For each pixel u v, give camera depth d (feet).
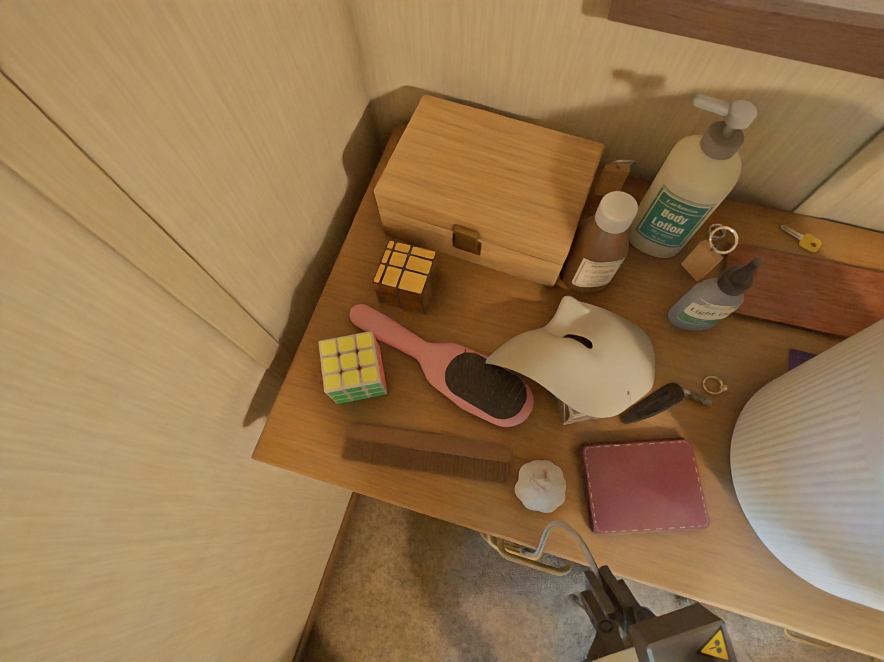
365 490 1.713
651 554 1.632
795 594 1.586
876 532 1.102
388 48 1.963
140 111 1.075
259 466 2.194
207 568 1.976
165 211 1.227
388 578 4.125
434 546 4.207
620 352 1.698
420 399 1.824
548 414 1.798
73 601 1.288
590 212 2.098
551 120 2.058
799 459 1.324
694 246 2.034
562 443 1.762
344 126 2.086
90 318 1.096
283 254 1.875
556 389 1.610
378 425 1.792
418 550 4.197
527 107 2.032
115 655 1.533
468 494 1.705
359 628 3.999
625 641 3.945
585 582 1.249
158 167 1.167
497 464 1.728
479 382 1.769
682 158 1.622
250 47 1.368
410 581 4.115
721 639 0.806
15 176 0.861
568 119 2.027
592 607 1.175
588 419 1.767
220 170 1.387
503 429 1.781
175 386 1.456
